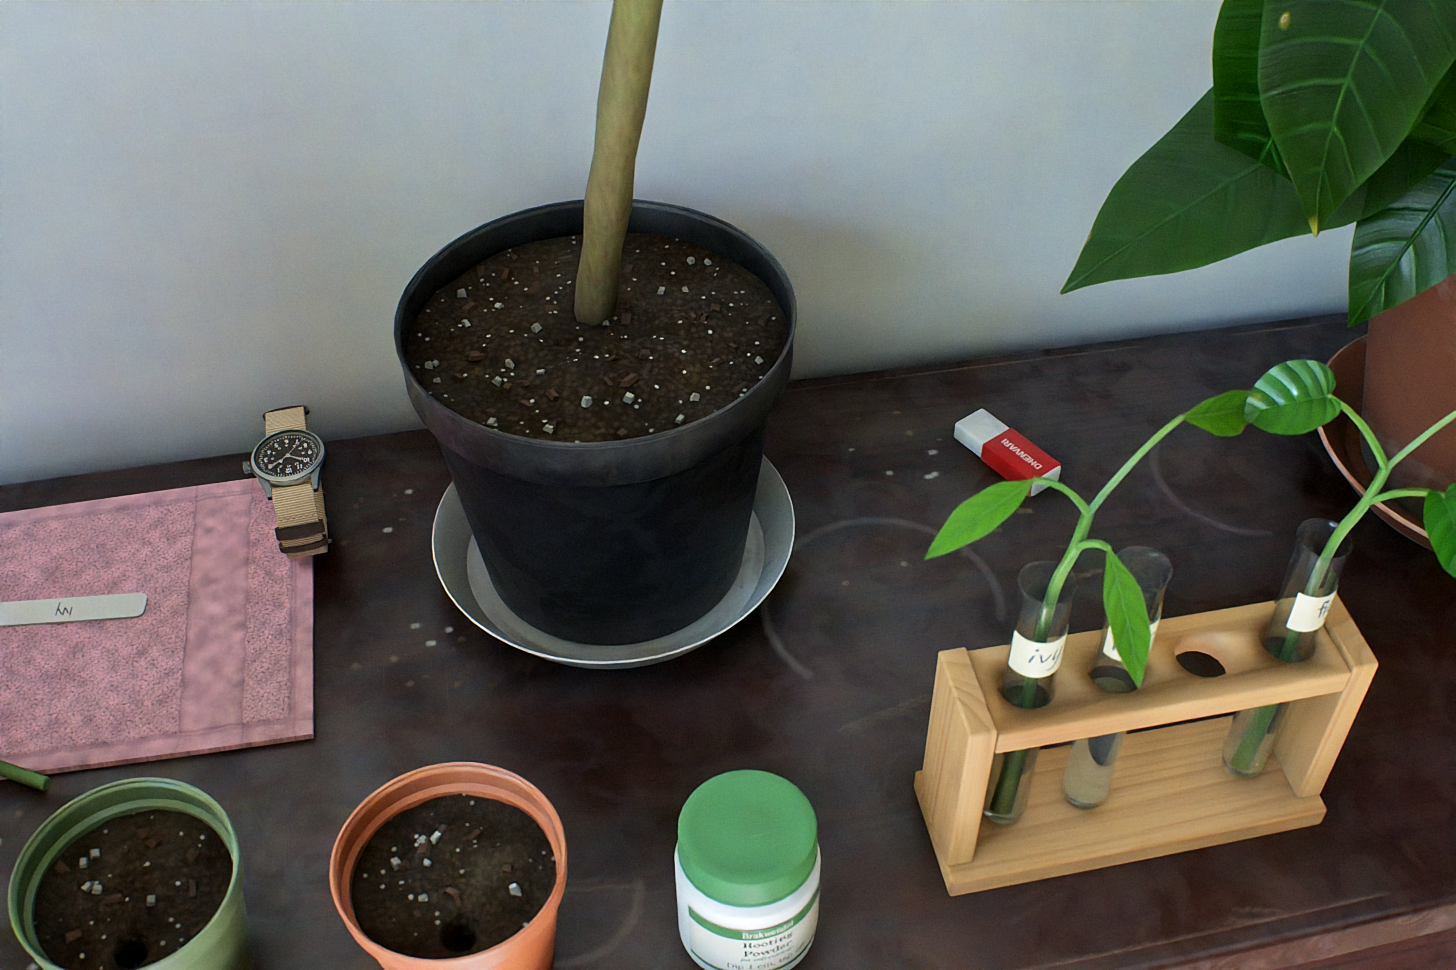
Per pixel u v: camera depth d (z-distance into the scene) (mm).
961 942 645
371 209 793
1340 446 851
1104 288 928
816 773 708
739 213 840
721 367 701
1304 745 668
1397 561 803
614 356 699
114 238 773
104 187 753
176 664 747
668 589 731
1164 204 665
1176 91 840
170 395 847
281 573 791
